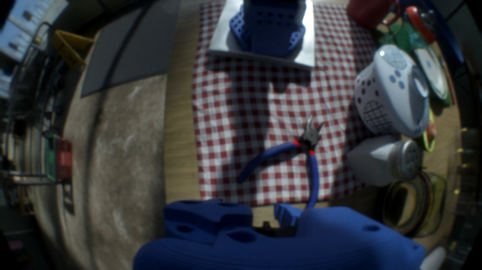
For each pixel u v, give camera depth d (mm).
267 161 198
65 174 904
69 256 867
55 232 929
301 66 202
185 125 211
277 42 145
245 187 195
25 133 1308
